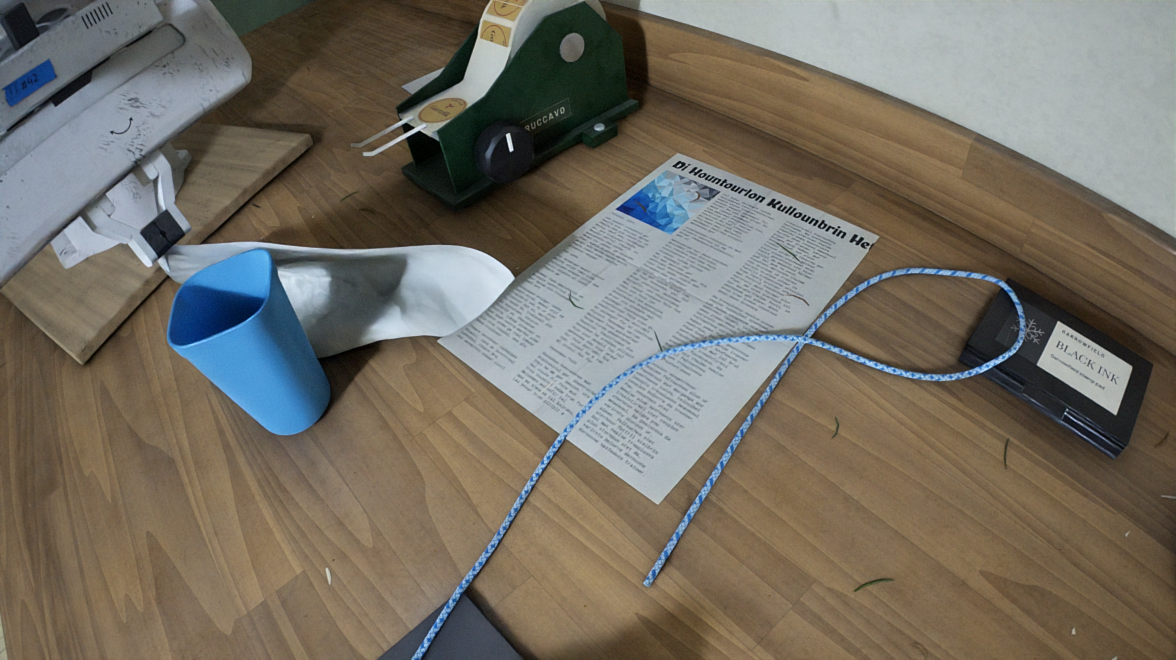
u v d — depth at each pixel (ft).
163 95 0.877
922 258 1.307
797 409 1.096
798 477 1.009
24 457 1.205
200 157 1.954
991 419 1.025
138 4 0.690
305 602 0.944
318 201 1.717
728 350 1.197
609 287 1.342
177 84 0.894
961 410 1.047
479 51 1.555
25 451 1.218
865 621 0.838
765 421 1.088
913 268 1.272
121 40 0.686
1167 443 0.923
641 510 1.005
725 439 1.074
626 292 1.327
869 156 1.454
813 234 1.387
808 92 1.480
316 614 0.929
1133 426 0.906
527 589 0.936
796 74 1.473
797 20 1.439
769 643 0.840
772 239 1.389
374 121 2.001
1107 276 1.098
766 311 1.251
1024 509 0.905
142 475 1.142
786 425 1.077
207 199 1.741
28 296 1.580
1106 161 1.025
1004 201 1.221
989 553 0.869
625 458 1.070
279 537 1.028
